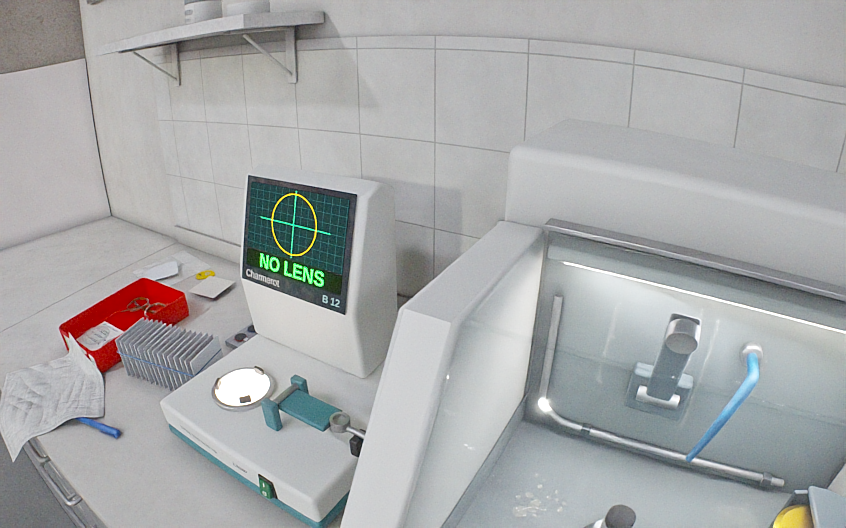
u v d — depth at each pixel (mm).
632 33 575
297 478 528
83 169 1412
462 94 731
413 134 802
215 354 770
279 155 979
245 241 708
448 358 300
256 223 690
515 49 660
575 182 407
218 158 1085
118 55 1180
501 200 769
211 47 974
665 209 374
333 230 622
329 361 709
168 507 547
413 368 307
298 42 844
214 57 970
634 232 396
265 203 676
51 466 974
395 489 299
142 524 516
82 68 1290
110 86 1257
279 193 660
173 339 761
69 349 824
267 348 755
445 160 792
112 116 1306
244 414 620
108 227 1434
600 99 628
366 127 844
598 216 408
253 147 1010
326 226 627
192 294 1051
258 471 537
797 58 471
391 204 647
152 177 1291
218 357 780
